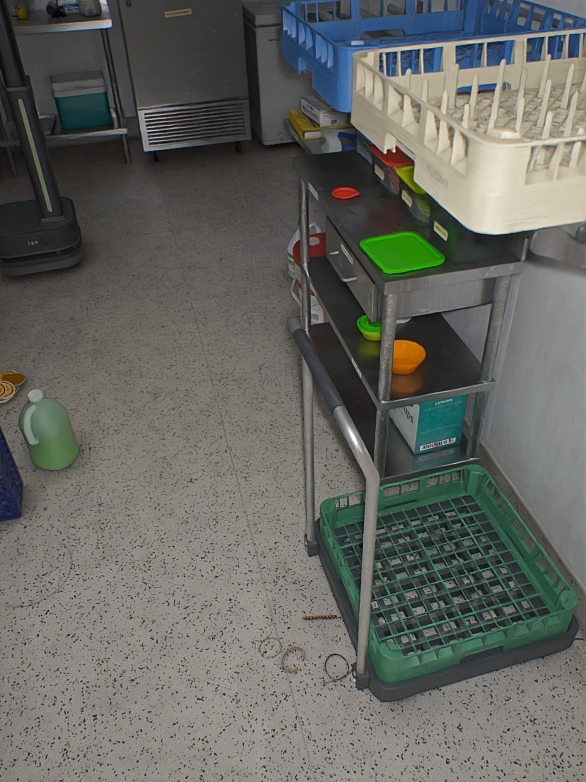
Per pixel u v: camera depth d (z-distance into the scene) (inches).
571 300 61.03
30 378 108.40
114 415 100.40
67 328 119.79
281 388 104.18
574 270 59.80
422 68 44.84
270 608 73.65
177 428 97.62
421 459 81.54
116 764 61.41
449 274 63.26
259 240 144.90
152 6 157.06
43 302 127.24
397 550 71.03
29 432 86.11
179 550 80.29
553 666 67.37
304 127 104.98
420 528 73.42
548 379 67.12
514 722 63.18
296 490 87.27
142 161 185.85
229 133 179.55
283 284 129.59
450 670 60.54
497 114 39.78
